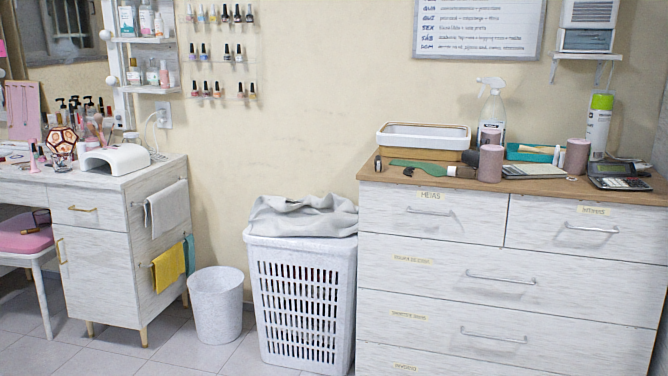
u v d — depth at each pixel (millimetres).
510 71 1800
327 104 2020
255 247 1872
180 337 2231
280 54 2011
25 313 2407
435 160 1721
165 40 2033
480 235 1526
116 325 2081
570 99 1775
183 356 2106
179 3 2062
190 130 2226
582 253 1460
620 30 1671
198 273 2251
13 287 2639
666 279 1418
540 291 1528
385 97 1949
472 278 1575
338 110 2015
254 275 1921
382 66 1917
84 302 2091
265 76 2056
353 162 2064
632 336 1493
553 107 1798
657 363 1530
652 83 1692
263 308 1963
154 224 1974
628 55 1687
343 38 1925
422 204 1546
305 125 2073
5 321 2343
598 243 1439
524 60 1764
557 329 1550
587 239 1444
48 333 2192
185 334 2252
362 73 1945
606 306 1487
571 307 1517
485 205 1495
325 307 1881
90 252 1999
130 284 1992
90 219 1948
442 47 1827
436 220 1550
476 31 1781
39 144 2360
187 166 2286
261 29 2001
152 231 1980
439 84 1880
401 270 1633
